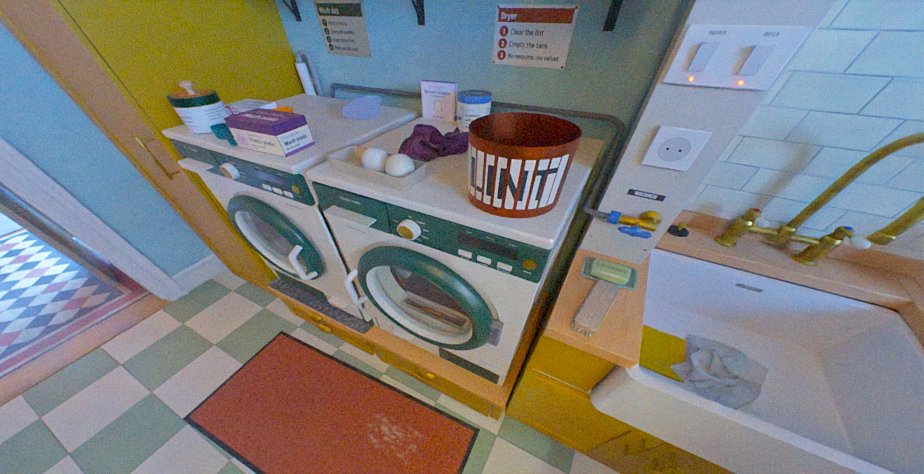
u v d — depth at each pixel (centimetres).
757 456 57.4
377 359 149.6
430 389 138.0
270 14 107.6
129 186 144.8
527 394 95.4
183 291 181.4
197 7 90.5
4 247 219.1
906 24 52.1
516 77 87.6
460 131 89.4
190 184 108.6
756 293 82.1
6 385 140.2
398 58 100.5
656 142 57.0
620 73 75.7
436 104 94.4
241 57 104.9
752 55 43.4
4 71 105.4
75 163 127.4
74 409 132.1
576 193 61.1
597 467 114.8
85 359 150.4
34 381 141.6
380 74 107.8
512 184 48.3
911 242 71.2
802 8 39.6
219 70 100.9
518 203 51.1
